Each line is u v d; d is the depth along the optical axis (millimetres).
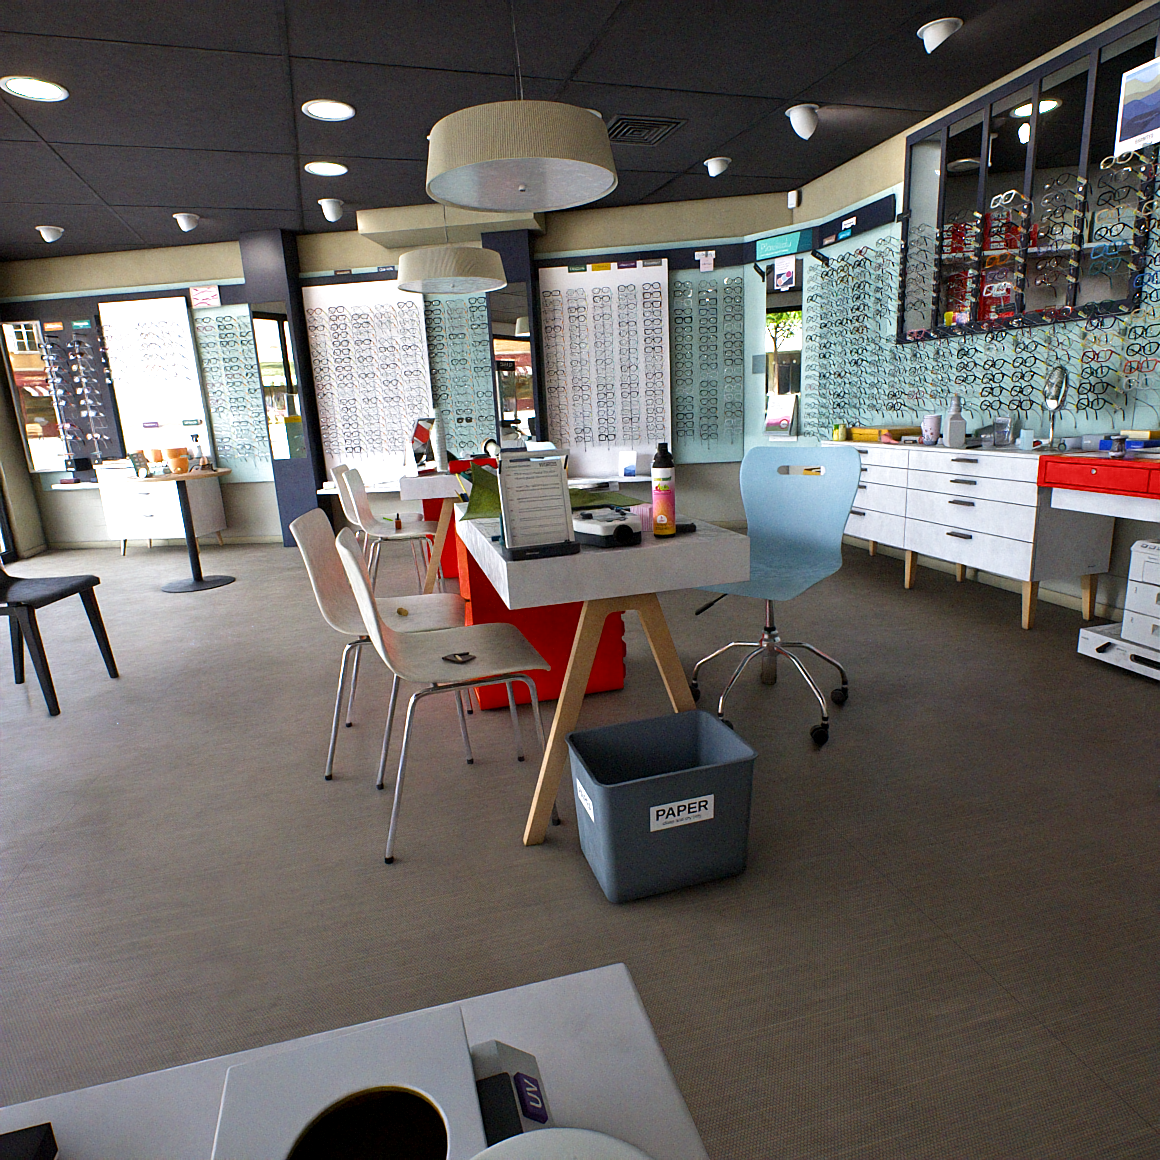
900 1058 1202
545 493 1639
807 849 1762
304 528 2228
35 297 6224
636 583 1661
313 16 2673
